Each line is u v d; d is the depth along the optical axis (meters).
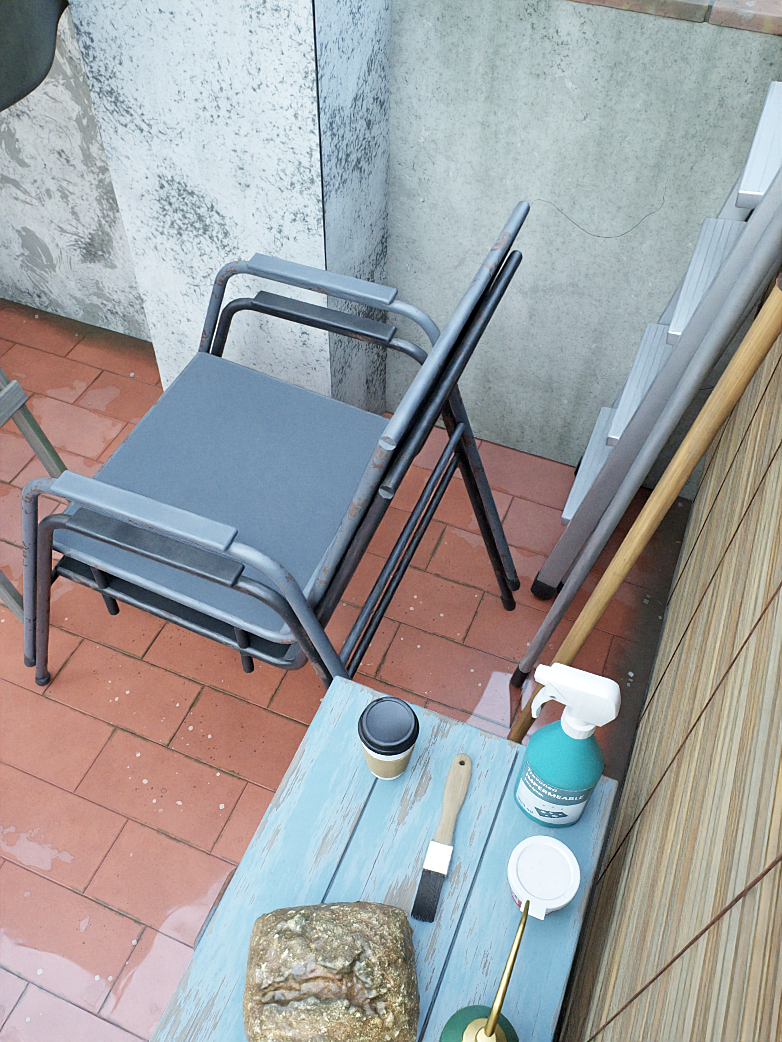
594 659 1.837
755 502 0.934
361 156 1.630
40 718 1.737
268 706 1.761
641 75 1.476
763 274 0.966
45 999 1.425
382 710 0.957
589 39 1.465
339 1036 0.793
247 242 1.667
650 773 1.078
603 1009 0.843
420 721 1.065
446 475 1.580
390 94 1.669
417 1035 0.856
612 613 1.909
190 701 1.764
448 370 1.080
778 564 0.716
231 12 1.350
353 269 1.773
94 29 1.463
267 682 1.794
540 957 0.901
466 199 1.768
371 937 0.840
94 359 2.414
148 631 1.866
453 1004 0.873
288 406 1.594
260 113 1.457
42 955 1.467
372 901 0.934
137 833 1.597
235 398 1.594
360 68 1.507
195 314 1.868
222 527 1.113
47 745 1.702
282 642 1.303
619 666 1.826
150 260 1.802
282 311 1.518
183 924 1.500
